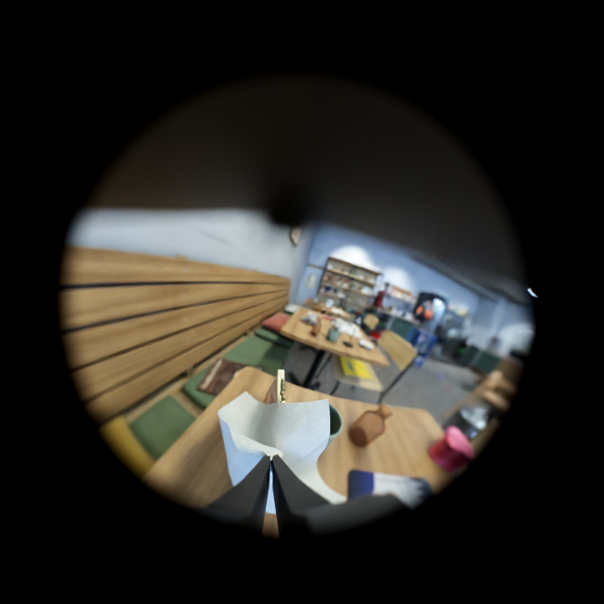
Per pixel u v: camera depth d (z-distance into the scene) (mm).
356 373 698
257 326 1126
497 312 1282
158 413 178
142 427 119
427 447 91
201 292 403
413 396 922
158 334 244
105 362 97
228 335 610
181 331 336
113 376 107
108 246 105
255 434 85
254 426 97
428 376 1353
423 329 1645
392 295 2625
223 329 564
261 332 953
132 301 169
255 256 788
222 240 468
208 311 453
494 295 1336
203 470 54
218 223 408
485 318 1612
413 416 170
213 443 88
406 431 135
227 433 64
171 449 56
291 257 1643
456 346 1819
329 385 1035
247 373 239
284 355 748
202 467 56
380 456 98
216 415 127
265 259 944
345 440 131
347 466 89
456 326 2263
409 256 2503
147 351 206
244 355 627
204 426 104
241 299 696
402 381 1209
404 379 1256
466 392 850
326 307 1471
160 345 248
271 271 1145
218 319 523
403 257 2554
